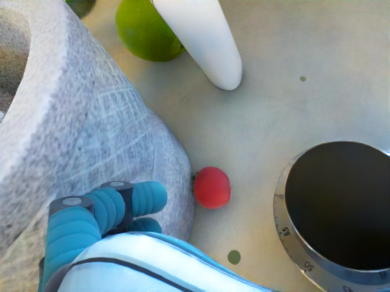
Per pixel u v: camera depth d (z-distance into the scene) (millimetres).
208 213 214
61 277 60
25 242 115
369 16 243
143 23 266
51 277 62
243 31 288
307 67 242
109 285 50
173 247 55
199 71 285
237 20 299
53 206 95
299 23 267
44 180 113
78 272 56
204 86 273
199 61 222
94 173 133
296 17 271
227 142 236
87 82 134
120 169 147
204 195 200
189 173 222
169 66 304
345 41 240
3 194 103
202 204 204
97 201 104
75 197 104
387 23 233
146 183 124
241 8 305
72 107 123
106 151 139
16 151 105
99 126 136
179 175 203
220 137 241
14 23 181
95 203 102
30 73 125
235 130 239
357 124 205
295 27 266
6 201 104
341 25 249
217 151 236
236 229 201
